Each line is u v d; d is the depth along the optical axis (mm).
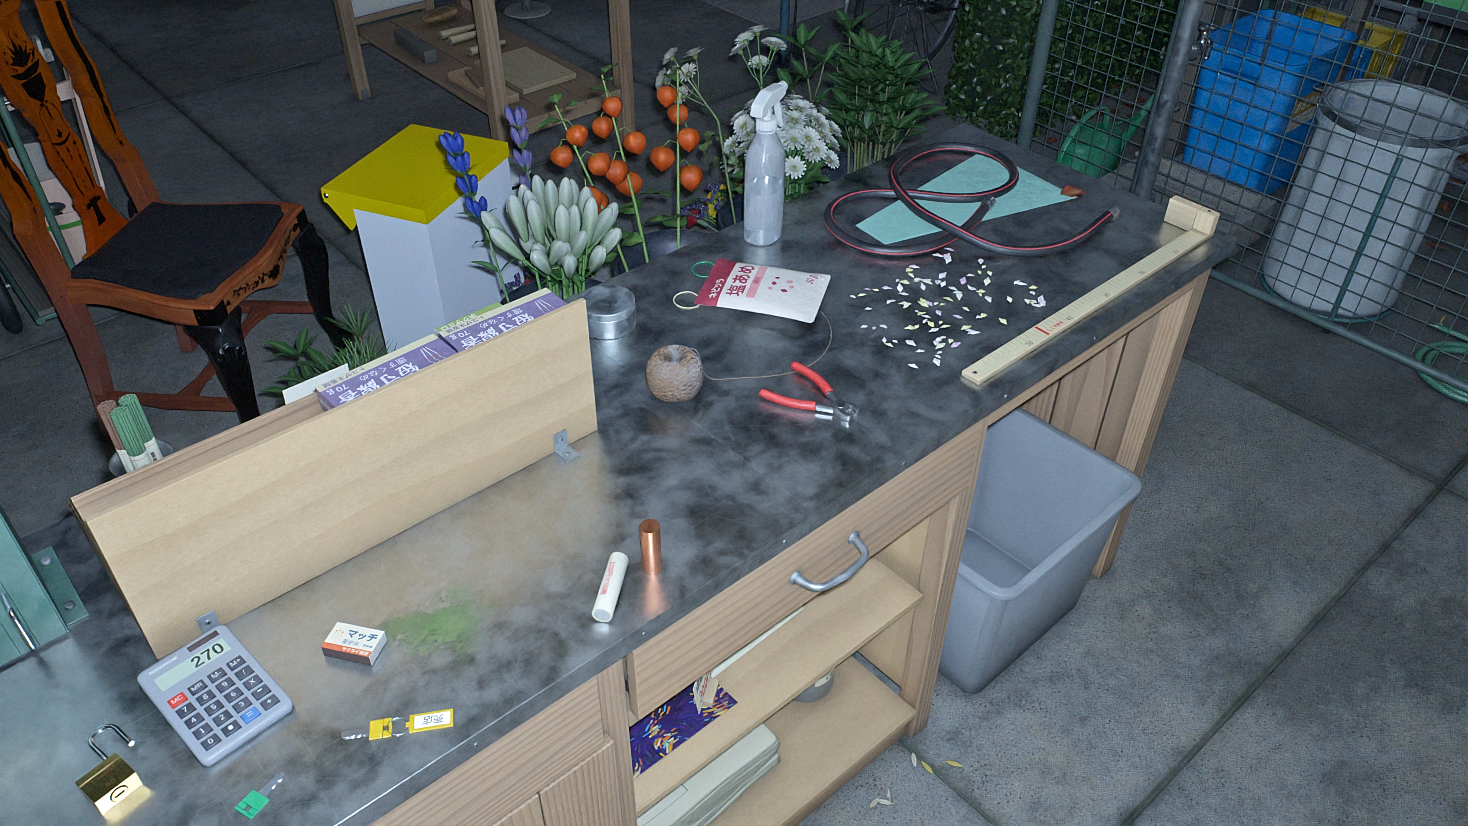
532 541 1340
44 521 2545
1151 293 1768
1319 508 2600
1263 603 2374
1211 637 2302
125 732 1129
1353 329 3166
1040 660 2254
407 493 1325
